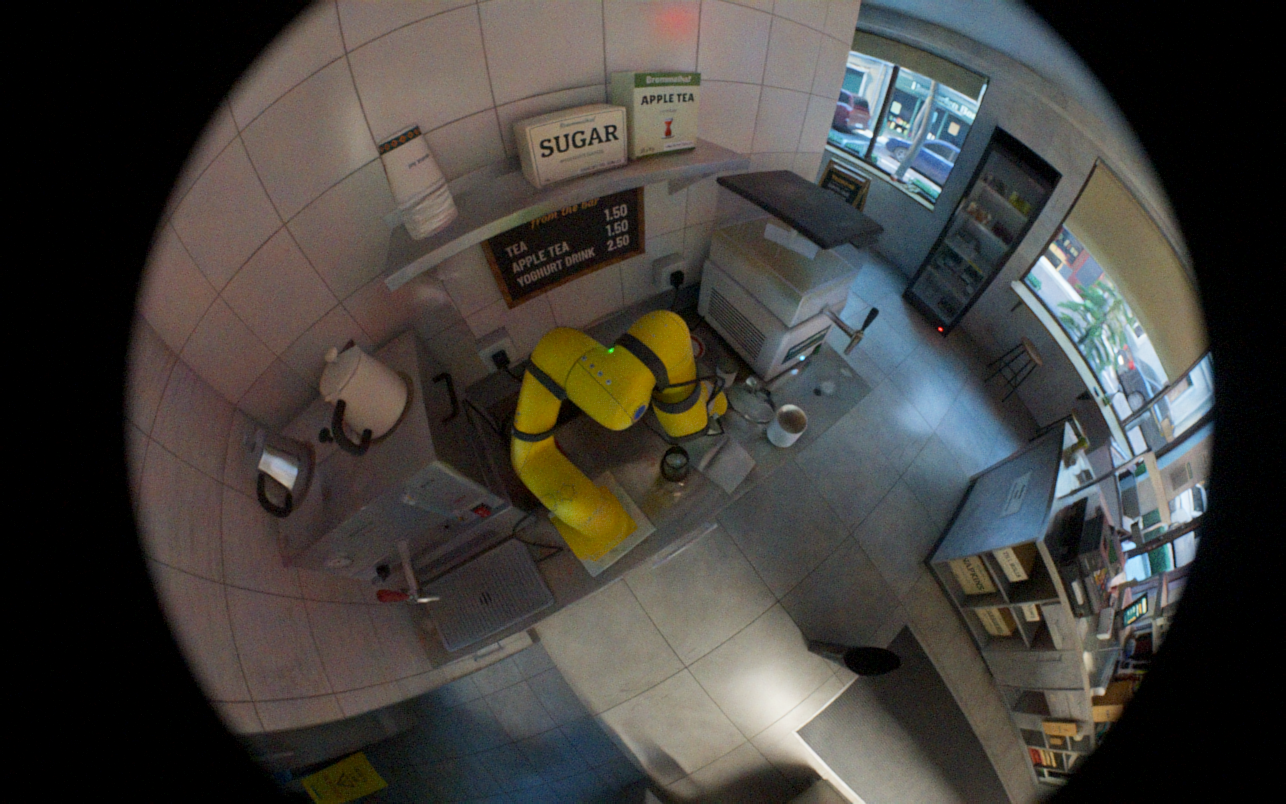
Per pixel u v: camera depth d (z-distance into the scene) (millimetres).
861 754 883
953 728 823
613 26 272
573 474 469
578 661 1218
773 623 1329
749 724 1063
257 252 182
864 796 700
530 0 174
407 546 427
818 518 1589
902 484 1675
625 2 233
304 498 301
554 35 250
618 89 336
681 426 496
